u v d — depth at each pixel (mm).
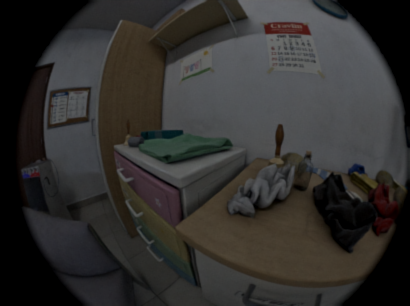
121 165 484
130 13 449
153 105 850
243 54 476
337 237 70
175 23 423
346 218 74
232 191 246
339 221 87
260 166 418
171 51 763
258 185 152
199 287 446
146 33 530
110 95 532
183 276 441
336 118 307
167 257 448
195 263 336
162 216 299
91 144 1026
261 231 133
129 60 545
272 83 446
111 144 620
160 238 384
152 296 302
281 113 460
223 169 388
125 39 424
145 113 806
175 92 811
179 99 799
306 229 117
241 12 323
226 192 242
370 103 147
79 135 848
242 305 145
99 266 153
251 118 547
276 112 472
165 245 393
